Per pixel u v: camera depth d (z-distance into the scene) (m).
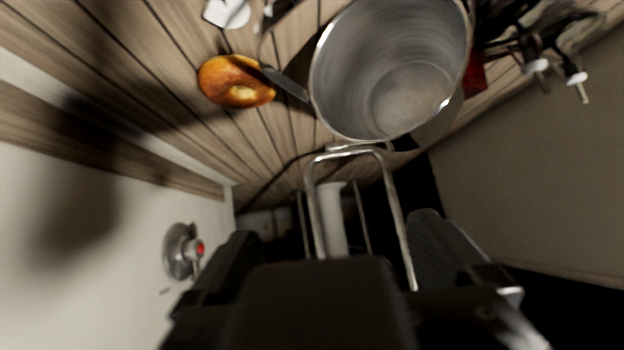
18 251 0.214
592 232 0.420
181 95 0.322
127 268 0.344
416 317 0.056
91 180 0.309
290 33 0.252
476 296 0.058
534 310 4.525
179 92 0.315
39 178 0.244
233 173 0.755
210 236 0.654
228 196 0.865
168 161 0.500
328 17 0.240
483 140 0.653
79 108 0.307
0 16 0.176
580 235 0.442
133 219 0.375
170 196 0.492
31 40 0.202
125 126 0.381
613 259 0.392
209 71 0.259
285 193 1.359
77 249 0.273
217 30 0.232
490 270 0.070
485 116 0.631
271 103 0.385
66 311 0.247
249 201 1.421
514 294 0.064
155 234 0.423
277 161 0.710
